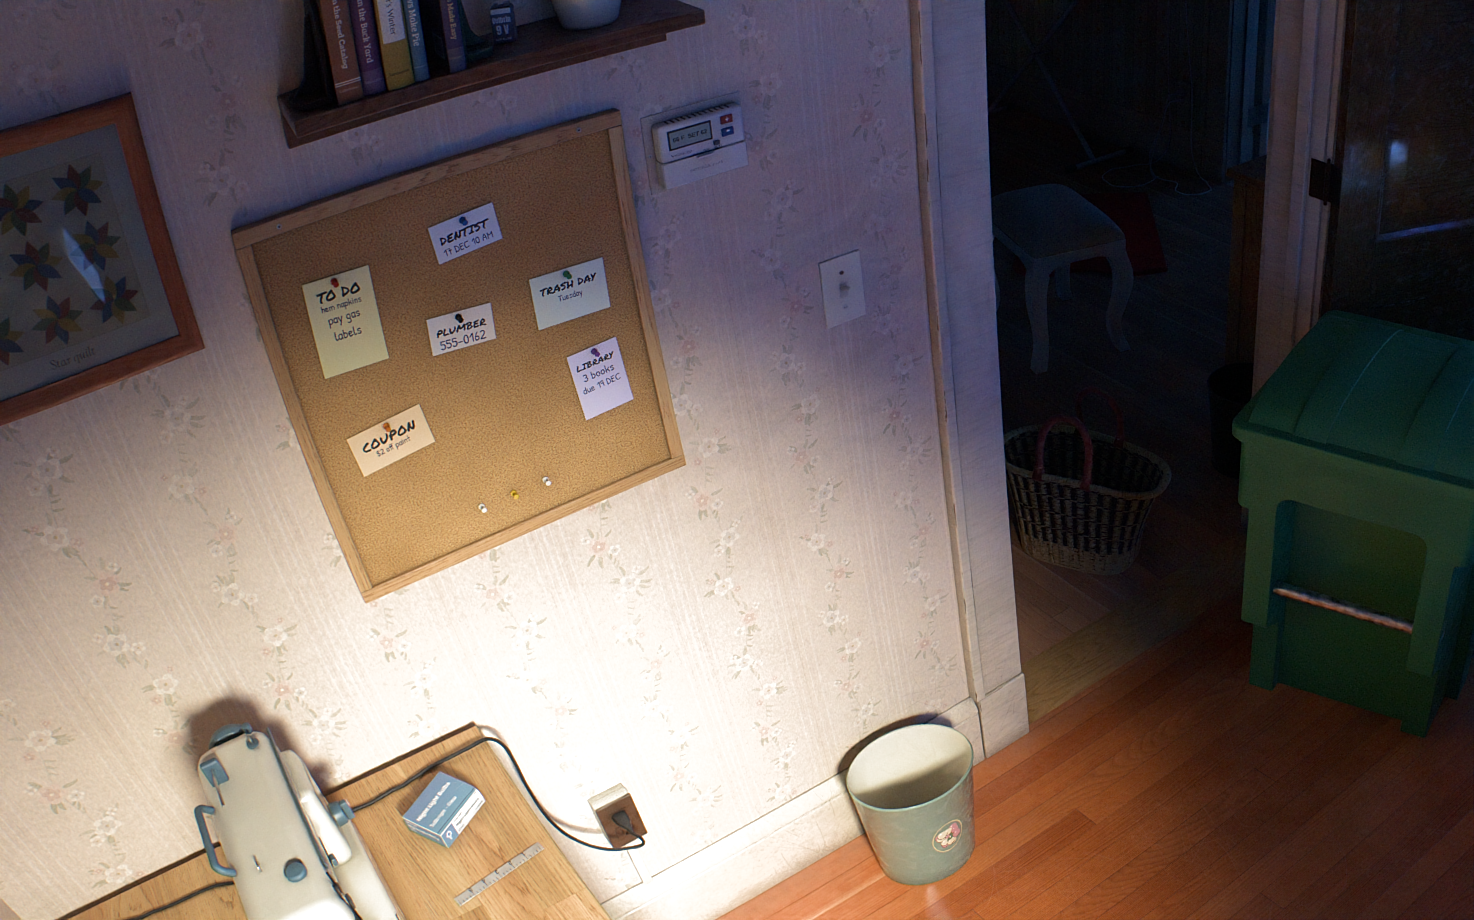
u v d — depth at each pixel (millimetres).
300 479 1298
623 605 1753
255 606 1280
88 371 1032
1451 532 2280
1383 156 2675
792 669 2062
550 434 1560
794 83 1684
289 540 1303
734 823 2072
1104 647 2854
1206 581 3081
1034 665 2789
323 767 1406
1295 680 2757
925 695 2349
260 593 1283
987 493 2253
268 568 1286
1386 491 2298
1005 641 2444
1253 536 2475
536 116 1413
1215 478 3476
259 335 1209
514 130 1397
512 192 1410
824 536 2019
